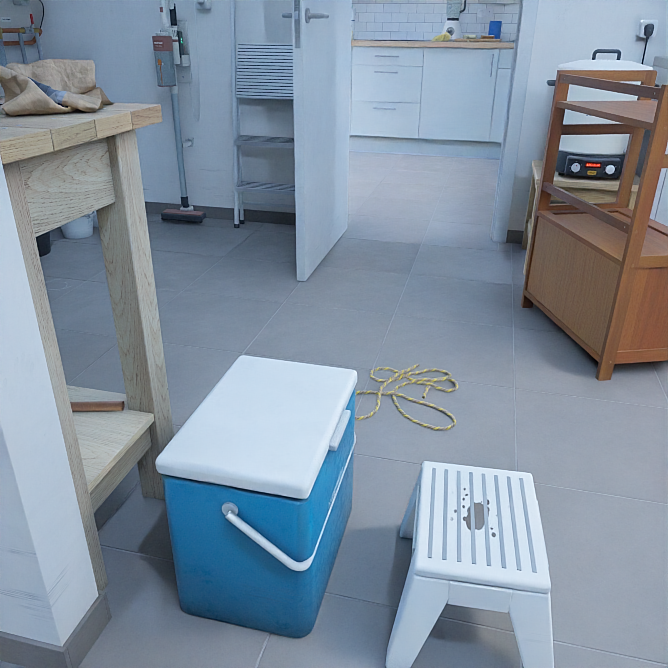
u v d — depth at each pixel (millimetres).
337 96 2908
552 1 2778
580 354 2164
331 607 1213
